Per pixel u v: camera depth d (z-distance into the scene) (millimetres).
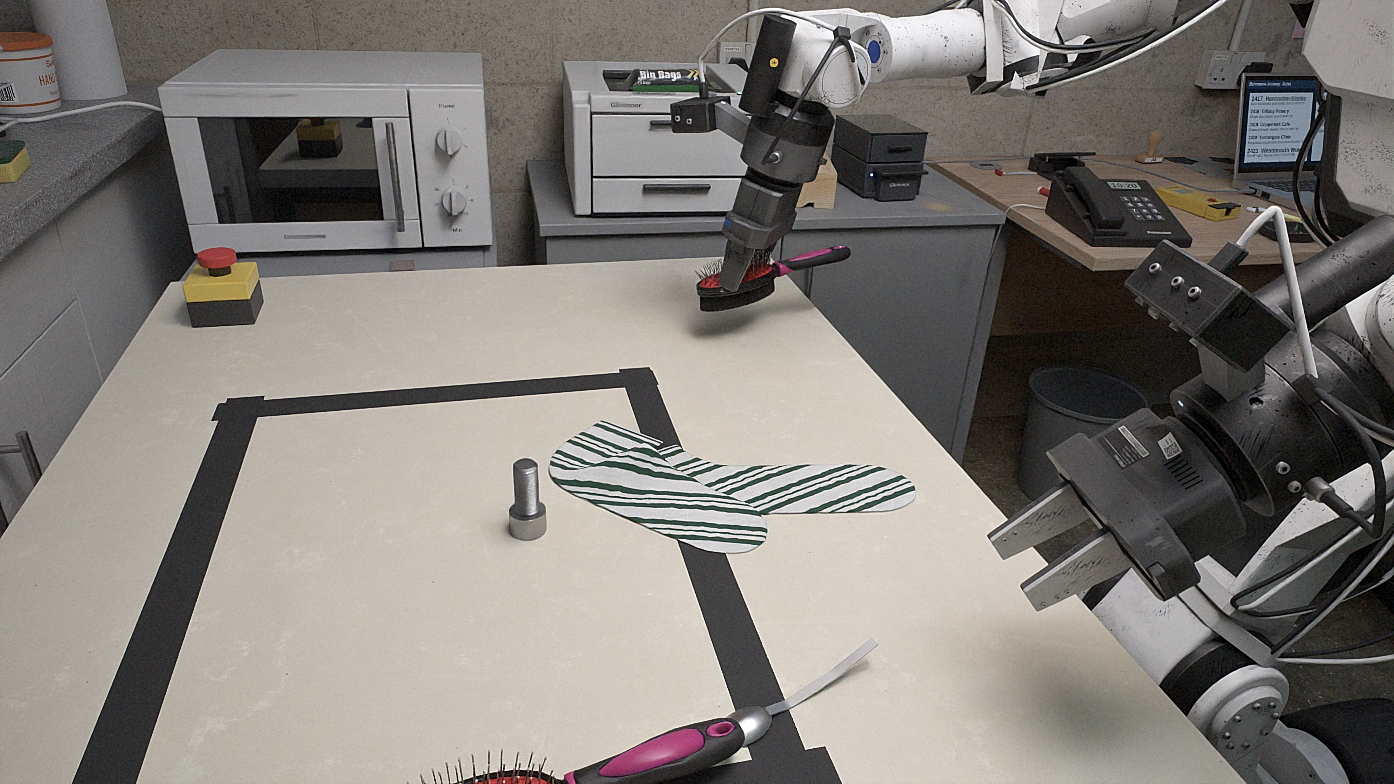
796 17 906
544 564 717
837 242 1736
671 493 802
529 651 634
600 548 738
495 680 610
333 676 606
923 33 969
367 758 551
